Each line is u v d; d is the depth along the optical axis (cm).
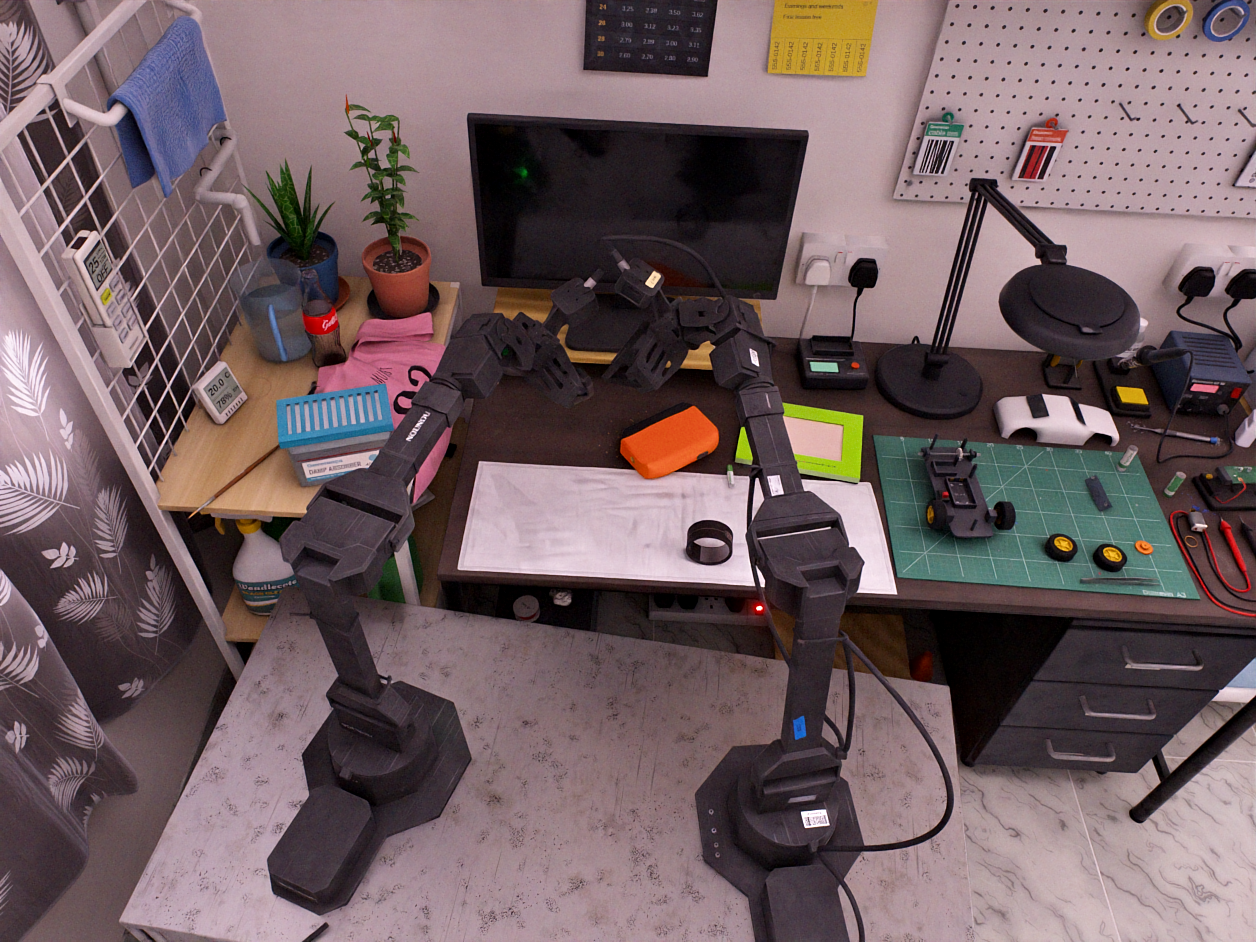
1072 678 165.1
